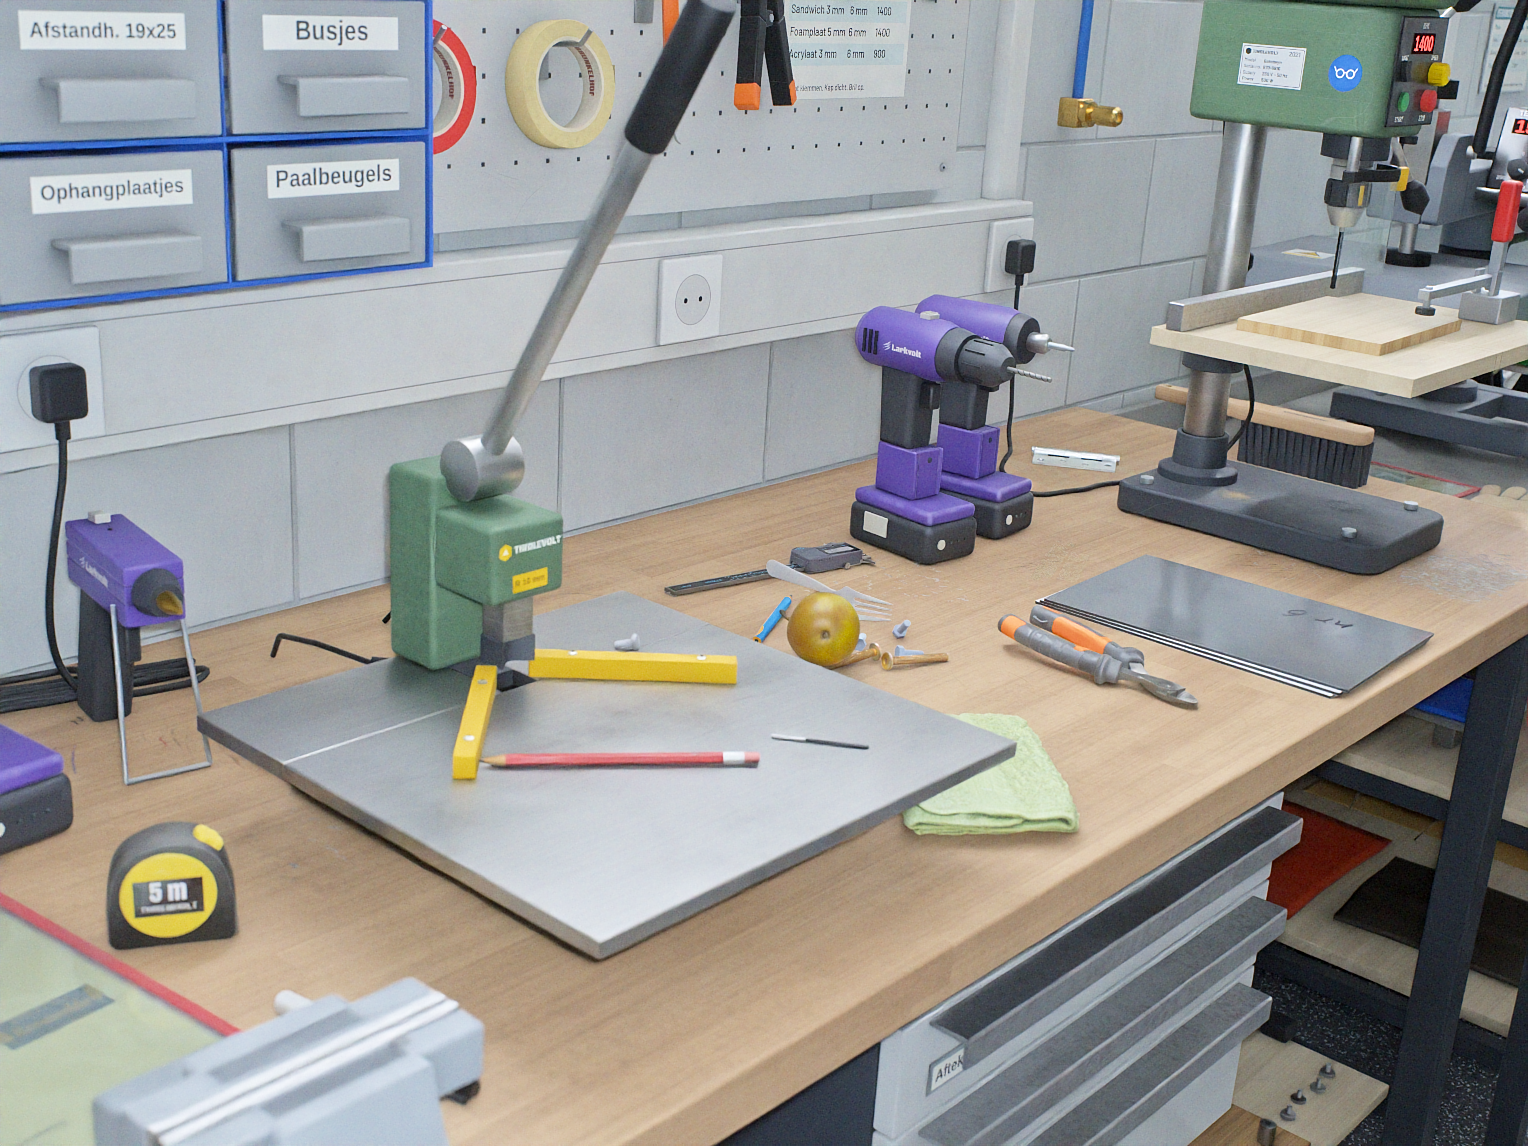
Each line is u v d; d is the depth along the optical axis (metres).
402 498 1.232
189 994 1.012
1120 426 2.406
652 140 1.038
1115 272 2.497
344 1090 0.732
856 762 1.154
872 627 1.630
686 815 1.069
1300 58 1.816
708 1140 0.969
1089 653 1.540
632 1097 0.946
